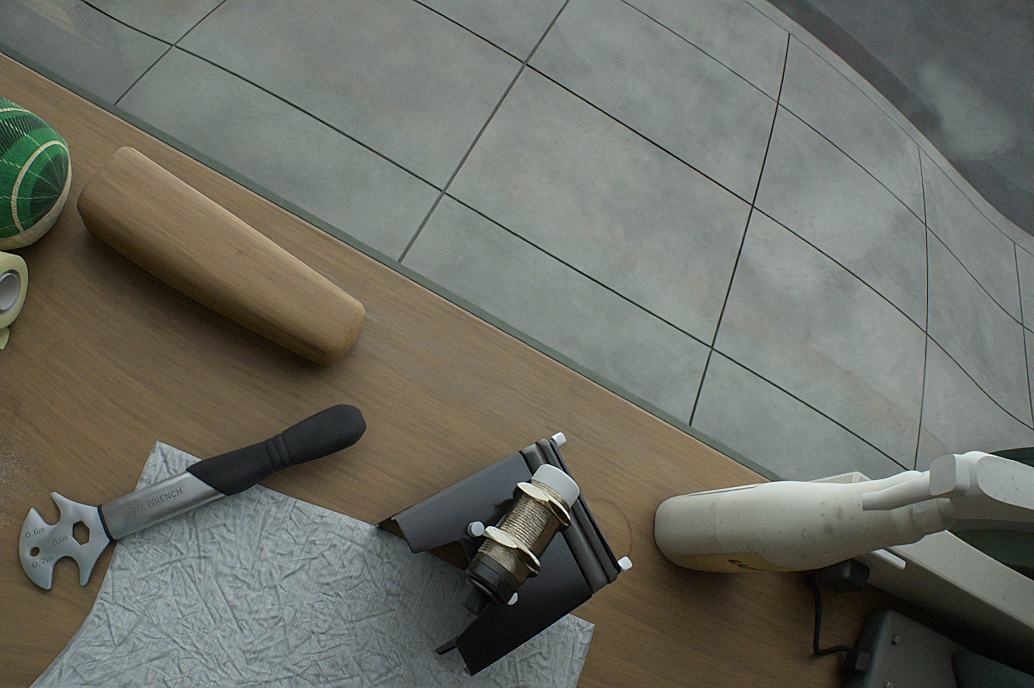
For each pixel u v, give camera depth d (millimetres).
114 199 383
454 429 453
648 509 482
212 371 411
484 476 347
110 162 391
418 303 479
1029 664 538
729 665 456
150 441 382
